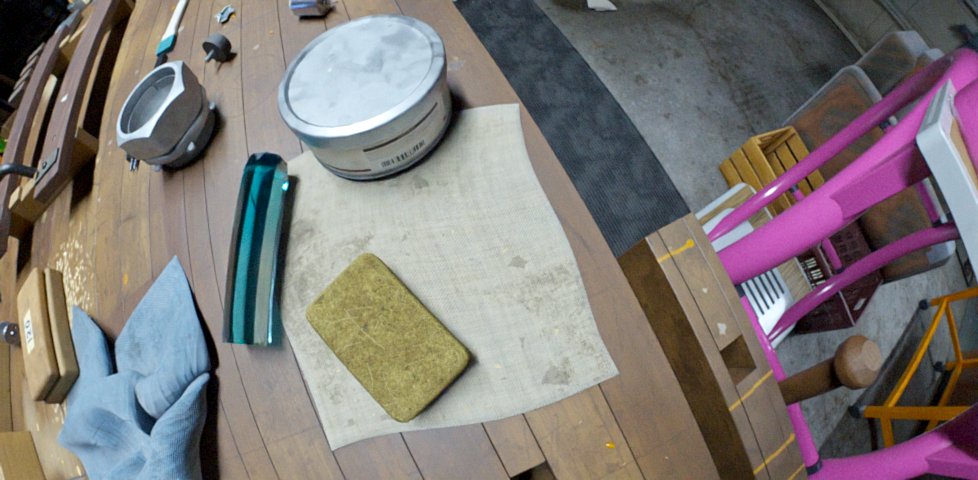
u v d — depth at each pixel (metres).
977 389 0.674
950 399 0.804
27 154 0.210
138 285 0.180
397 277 0.177
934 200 0.607
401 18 0.188
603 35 1.432
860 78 0.726
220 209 0.200
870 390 1.002
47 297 0.148
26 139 0.174
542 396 0.177
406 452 0.166
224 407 0.164
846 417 0.971
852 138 0.591
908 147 0.148
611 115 1.290
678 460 0.169
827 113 0.903
